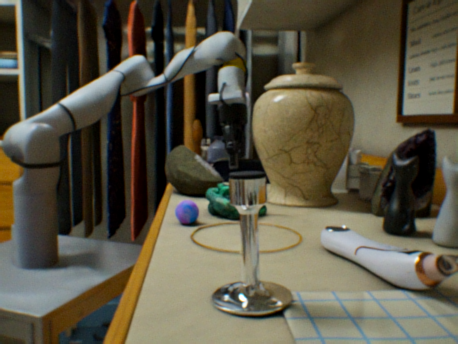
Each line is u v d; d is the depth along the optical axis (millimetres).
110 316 1905
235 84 1097
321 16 1451
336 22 1452
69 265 984
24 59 1817
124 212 2164
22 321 748
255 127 796
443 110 816
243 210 354
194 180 849
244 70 1137
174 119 2292
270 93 776
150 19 2230
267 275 427
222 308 344
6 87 2200
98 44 2219
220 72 1118
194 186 851
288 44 2032
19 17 1783
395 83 1027
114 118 1867
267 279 416
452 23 788
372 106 1159
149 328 316
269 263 464
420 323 324
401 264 381
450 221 525
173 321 327
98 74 2043
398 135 1011
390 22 1053
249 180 345
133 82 1251
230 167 1064
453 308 350
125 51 2235
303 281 412
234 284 394
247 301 352
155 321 327
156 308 349
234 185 350
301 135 732
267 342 297
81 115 1071
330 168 767
